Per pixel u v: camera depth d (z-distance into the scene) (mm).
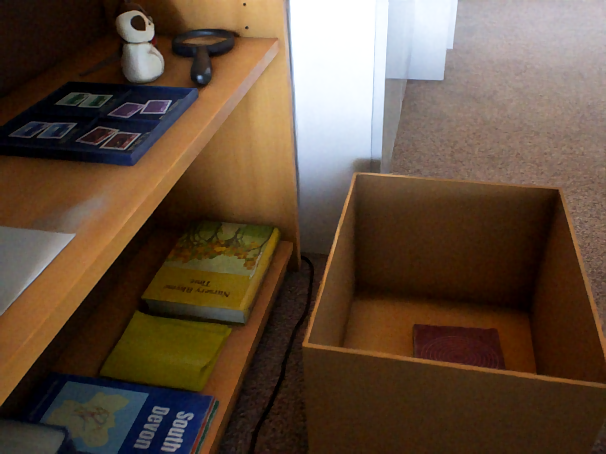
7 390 319
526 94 1676
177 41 769
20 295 365
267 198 961
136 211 444
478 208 845
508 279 908
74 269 385
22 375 331
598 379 560
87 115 588
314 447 672
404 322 921
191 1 793
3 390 316
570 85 1720
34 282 375
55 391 738
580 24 2219
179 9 804
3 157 523
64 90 638
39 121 579
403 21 1168
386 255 932
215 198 984
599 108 1578
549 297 794
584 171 1302
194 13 802
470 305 948
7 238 414
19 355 327
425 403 584
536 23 2250
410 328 909
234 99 640
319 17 828
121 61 659
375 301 964
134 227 443
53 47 726
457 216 861
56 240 410
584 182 1263
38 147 513
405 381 572
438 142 1445
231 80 666
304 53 864
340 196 999
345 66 862
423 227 885
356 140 929
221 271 890
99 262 399
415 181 842
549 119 1532
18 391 721
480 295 939
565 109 1581
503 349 867
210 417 704
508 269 897
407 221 885
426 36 1725
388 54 882
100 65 713
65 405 720
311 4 820
